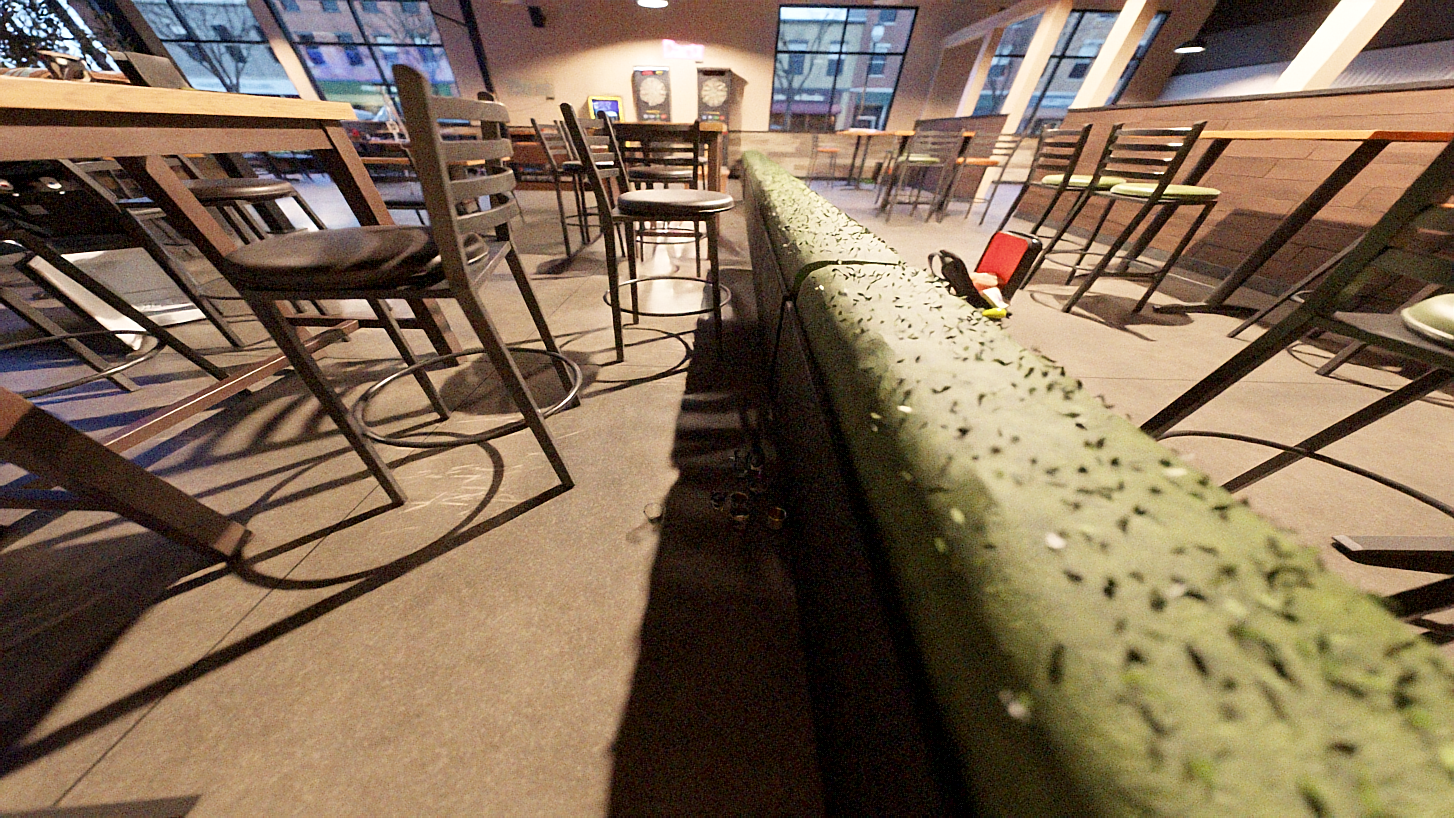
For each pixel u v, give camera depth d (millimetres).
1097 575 310
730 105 7989
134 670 733
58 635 780
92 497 740
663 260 3139
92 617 810
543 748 650
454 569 911
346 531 992
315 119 1070
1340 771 216
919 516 419
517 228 4058
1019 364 603
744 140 8399
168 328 1951
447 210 599
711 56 7468
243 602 840
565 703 702
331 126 1104
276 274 645
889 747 382
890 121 8108
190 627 797
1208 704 244
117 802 515
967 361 599
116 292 1910
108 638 777
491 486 1125
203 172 4795
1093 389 1619
